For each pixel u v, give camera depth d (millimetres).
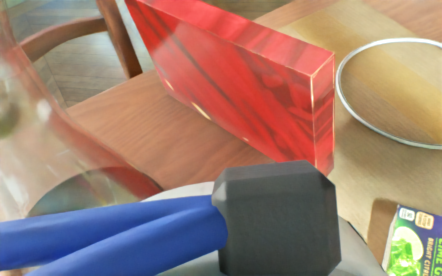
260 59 237
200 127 371
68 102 1603
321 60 219
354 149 324
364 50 402
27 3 2240
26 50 650
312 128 249
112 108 406
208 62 291
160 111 393
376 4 459
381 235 273
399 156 313
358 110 351
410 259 231
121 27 683
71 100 1608
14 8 2227
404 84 364
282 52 231
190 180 332
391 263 231
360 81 374
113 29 677
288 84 234
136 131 380
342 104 358
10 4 2270
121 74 1674
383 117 342
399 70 376
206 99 343
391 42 405
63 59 1809
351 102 358
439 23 421
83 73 1717
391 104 350
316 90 225
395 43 403
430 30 415
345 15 446
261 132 308
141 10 312
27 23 2084
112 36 690
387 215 282
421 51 390
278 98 254
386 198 291
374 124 338
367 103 355
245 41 244
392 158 313
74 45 1873
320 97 233
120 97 416
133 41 1824
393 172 305
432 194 288
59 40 668
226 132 362
